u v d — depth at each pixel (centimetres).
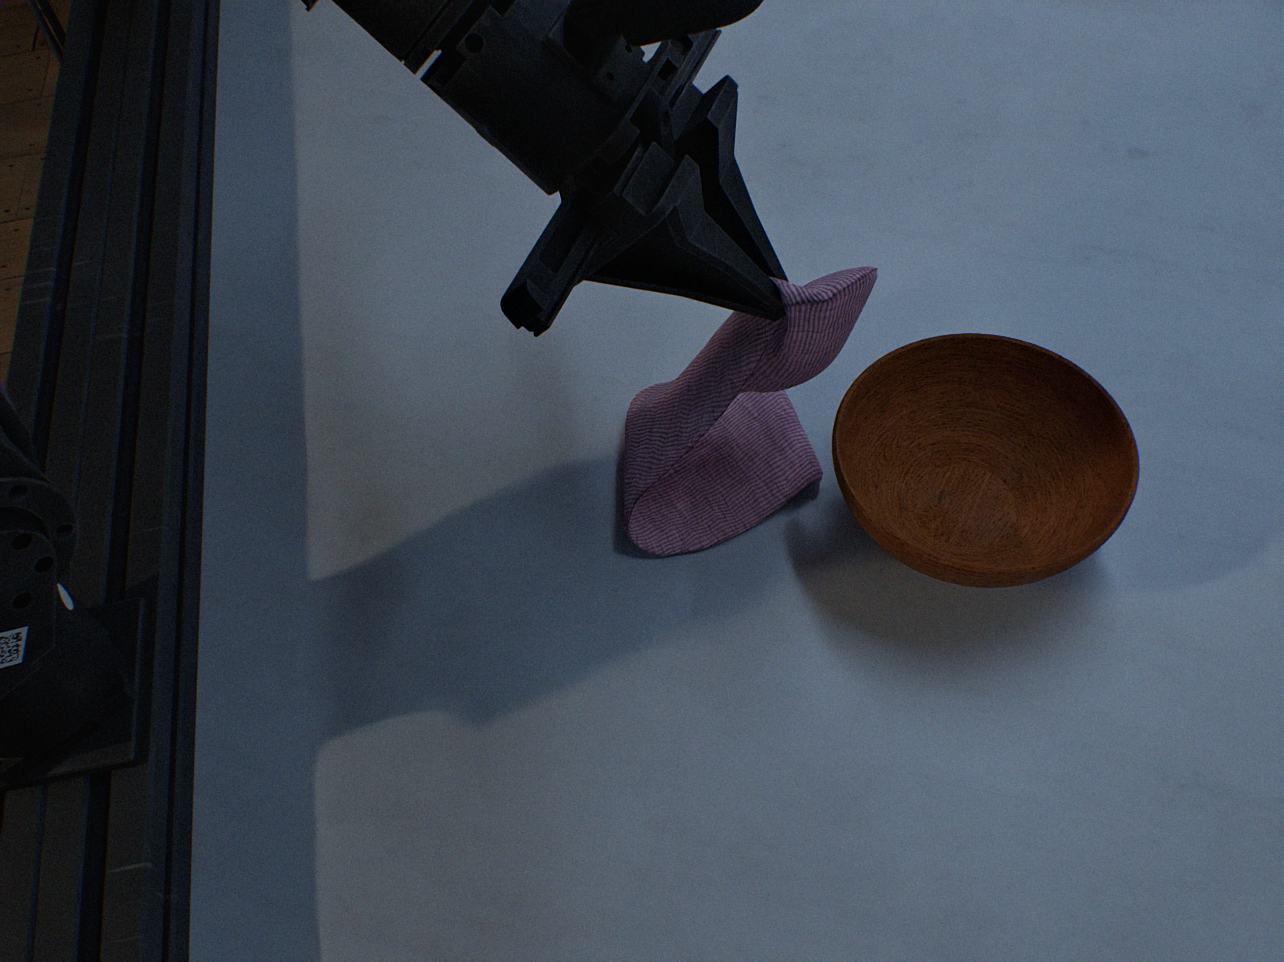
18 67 219.6
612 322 58.3
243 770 46.1
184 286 57.0
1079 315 56.4
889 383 49.8
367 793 45.2
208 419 56.5
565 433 54.5
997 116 65.0
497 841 43.8
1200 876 41.3
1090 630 47.0
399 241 62.6
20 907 39.5
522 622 49.0
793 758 44.8
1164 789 43.2
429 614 49.5
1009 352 49.3
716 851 43.0
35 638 36.4
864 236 60.5
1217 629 46.6
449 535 51.7
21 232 192.7
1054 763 44.0
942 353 49.8
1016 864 42.0
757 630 48.0
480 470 53.6
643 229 38.1
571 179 39.0
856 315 44.7
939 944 40.7
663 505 51.4
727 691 46.6
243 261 62.6
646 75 38.9
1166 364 54.4
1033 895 41.4
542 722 46.4
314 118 69.1
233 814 45.1
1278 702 44.7
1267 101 64.3
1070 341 55.5
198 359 56.9
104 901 39.5
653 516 51.0
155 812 41.6
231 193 65.8
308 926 42.5
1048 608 47.7
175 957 40.8
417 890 43.0
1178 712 44.8
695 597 49.1
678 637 48.1
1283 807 42.5
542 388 56.2
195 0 70.1
